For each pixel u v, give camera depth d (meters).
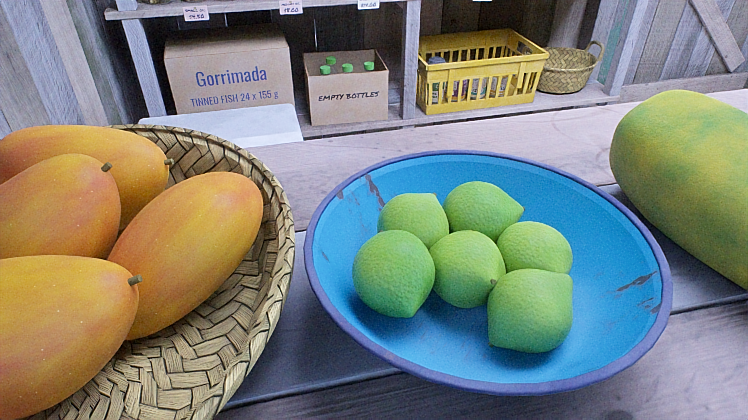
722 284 0.363
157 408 0.279
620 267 0.307
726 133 0.343
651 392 0.293
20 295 0.249
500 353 0.298
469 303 0.305
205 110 1.507
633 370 0.305
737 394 0.292
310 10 1.727
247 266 0.363
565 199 0.353
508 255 0.312
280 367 0.307
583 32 2.001
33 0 0.953
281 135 1.193
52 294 0.249
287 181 0.470
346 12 1.759
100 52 1.329
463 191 0.336
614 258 0.314
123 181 0.360
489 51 1.978
